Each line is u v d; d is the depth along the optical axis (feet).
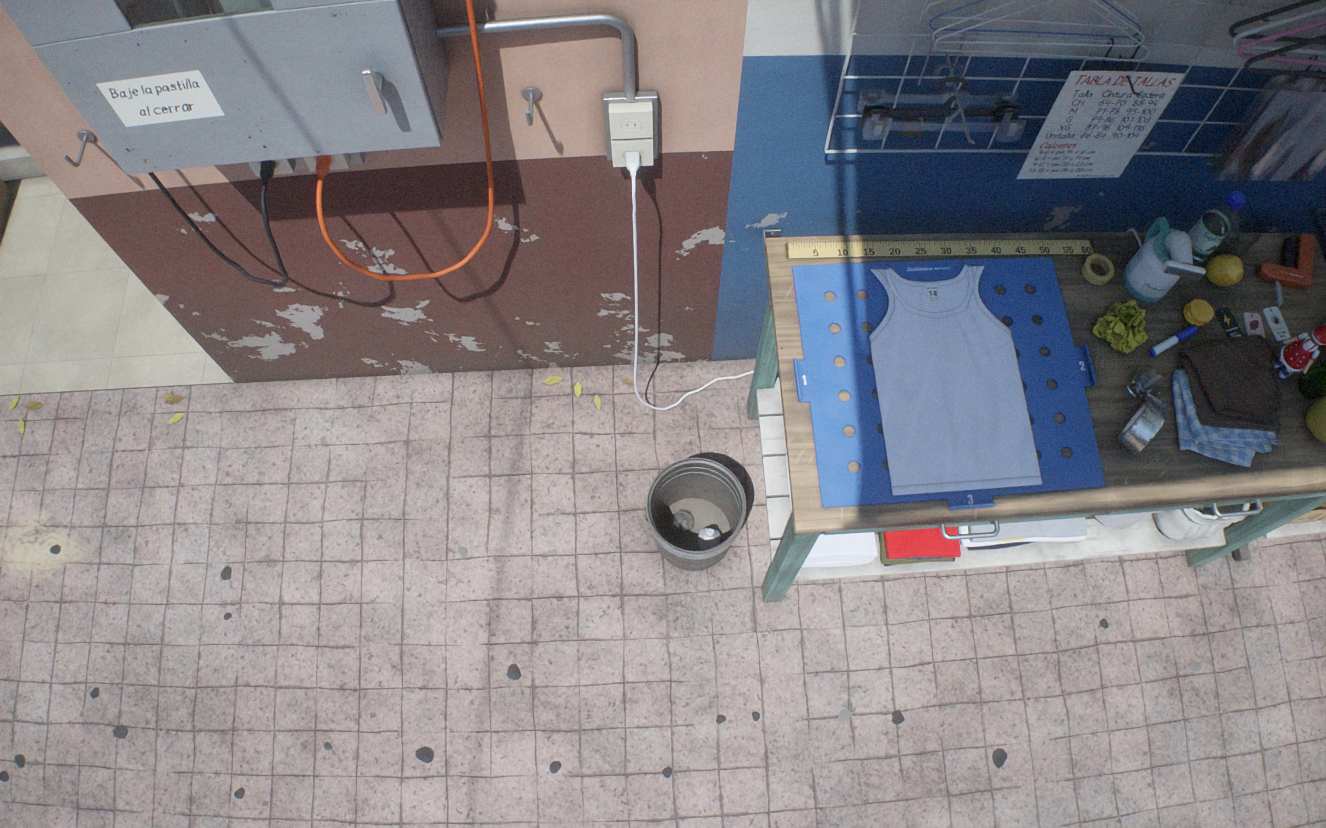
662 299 7.389
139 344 8.515
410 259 6.658
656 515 7.701
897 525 5.346
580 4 4.568
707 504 7.940
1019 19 4.726
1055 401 5.586
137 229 6.036
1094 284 5.915
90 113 4.181
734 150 5.726
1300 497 5.809
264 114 4.343
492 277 6.954
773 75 5.118
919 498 5.360
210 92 4.157
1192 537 6.954
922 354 5.684
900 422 5.519
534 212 6.226
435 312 7.385
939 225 6.572
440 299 7.204
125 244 6.186
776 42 4.879
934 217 6.477
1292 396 5.620
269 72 4.083
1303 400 5.610
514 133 5.470
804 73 5.109
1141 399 5.610
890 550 6.870
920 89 5.248
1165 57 4.968
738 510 7.358
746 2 4.606
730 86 5.190
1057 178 6.070
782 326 5.786
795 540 5.849
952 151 5.616
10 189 9.180
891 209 6.373
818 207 6.325
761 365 7.228
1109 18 4.699
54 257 8.899
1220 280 5.789
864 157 5.831
